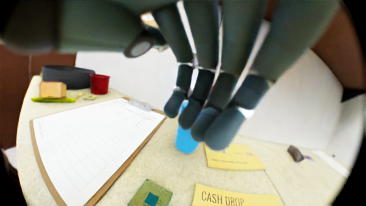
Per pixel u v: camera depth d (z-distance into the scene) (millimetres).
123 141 123
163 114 284
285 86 201
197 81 74
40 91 69
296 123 189
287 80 195
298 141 182
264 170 101
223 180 91
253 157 139
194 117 65
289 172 72
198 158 136
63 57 412
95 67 442
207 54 52
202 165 121
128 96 357
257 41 214
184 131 133
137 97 363
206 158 136
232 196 60
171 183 81
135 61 345
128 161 92
